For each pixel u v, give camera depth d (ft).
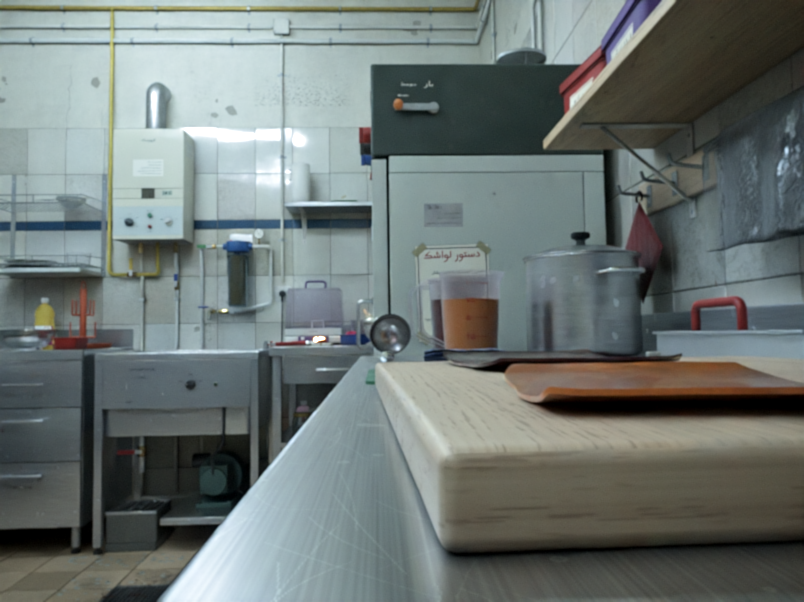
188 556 9.438
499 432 0.522
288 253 11.887
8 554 9.647
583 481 0.456
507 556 0.452
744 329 2.767
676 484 0.460
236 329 11.776
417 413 0.673
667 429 0.525
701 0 2.536
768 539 0.466
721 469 0.463
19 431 9.565
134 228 11.113
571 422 0.573
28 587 8.347
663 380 0.944
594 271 4.019
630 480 0.458
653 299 4.648
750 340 2.720
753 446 0.469
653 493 0.459
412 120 5.194
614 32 3.613
